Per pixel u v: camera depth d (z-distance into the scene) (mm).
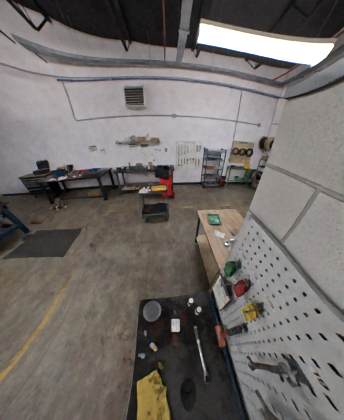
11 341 1159
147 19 2001
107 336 1248
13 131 3154
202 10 1846
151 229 2918
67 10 2045
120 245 2476
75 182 4547
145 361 620
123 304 1583
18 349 1115
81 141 3729
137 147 4189
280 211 344
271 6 1859
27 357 1074
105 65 2629
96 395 913
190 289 1813
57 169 3509
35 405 910
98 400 897
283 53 1572
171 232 2856
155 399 503
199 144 4383
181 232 2865
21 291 1533
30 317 1305
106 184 4832
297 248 288
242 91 3447
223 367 602
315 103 211
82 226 2896
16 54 2418
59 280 1741
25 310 1359
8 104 2838
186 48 2639
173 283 1886
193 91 3364
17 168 3765
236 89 3403
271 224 382
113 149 4093
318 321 210
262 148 4545
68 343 1148
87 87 2879
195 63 2860
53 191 4120
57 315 1348
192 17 1964
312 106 216
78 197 3852
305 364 236
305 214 265
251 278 459
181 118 3818
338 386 197
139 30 2188
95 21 2099
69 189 4505
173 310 878
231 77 3136
